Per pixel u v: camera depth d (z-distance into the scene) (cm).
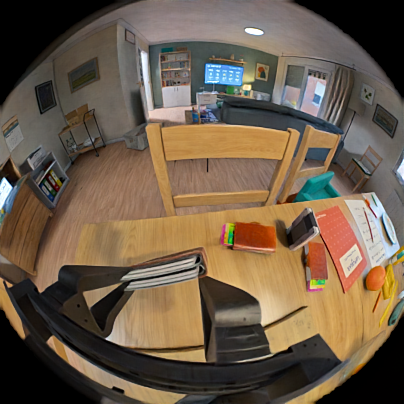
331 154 55.8
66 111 126.2
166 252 24.8
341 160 194.9
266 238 24.8
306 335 12.4
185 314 18.1
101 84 120.5
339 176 174.3
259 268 23.0
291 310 17.4
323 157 177.3
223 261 24.0
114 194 133.6
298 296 18.9
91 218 113.7
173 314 18.0
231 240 25.3
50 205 114.6
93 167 169.0
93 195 132.9
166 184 38.6
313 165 183.3
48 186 108.5
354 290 16.1
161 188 39.4
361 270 18.2
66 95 101.2
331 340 10.2
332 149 53.8
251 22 66.7
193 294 20.3
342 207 32.4
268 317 17.2
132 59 136.7
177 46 208.7
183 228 28.1
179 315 17.9
